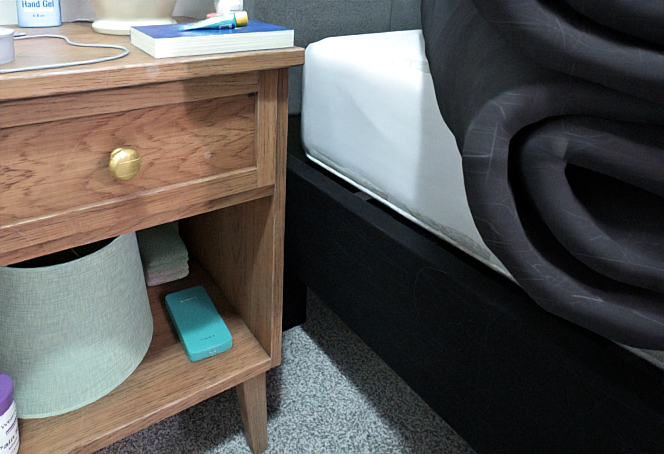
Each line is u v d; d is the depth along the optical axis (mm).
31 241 480
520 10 289
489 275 1132
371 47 816
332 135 857
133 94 504
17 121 453
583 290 343
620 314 340
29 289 576
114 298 631
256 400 694
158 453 713
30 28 726
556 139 318
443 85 497
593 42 282
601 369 438
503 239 344
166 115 536
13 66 469
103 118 501
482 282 556
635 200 357
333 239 762
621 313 339
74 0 836
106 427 577
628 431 417
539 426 488
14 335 580
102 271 616
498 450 533
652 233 335
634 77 278
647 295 354
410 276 624
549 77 315
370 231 684
